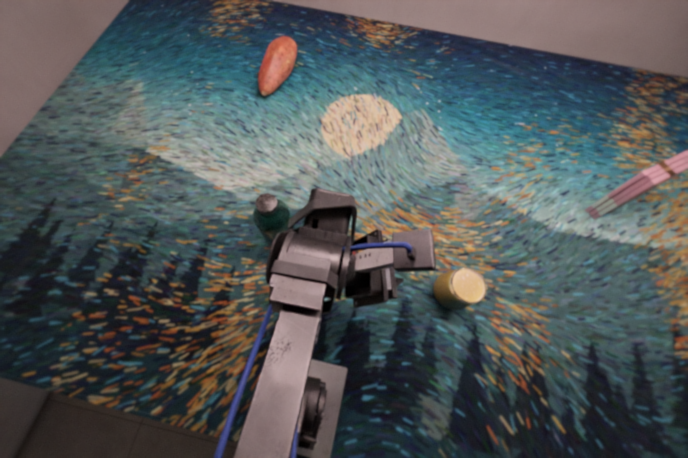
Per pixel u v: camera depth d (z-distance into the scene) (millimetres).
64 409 1220
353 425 529
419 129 796
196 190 702
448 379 563
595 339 601
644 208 725
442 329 598
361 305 403
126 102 797
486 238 679
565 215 710
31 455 1158
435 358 577
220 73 850
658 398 563
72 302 594
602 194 736
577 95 865
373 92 842
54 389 535
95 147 738
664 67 1110
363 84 853
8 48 862
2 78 863
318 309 224
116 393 536
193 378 549
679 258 676
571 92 869
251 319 593
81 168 714
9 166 709
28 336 567
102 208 675
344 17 966
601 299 633
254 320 593
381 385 556
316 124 791
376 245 274
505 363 578
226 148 751
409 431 529
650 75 909
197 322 588
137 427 1205
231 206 688
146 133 760
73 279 612
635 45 1063
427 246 288
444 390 556
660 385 572
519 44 1146
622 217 713
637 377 576
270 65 774
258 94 825
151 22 924
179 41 896
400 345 584
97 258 630
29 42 909
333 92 837
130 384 542
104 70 840
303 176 727
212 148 749
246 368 243
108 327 578
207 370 555
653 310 628
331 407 528
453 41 938
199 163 731
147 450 1177
